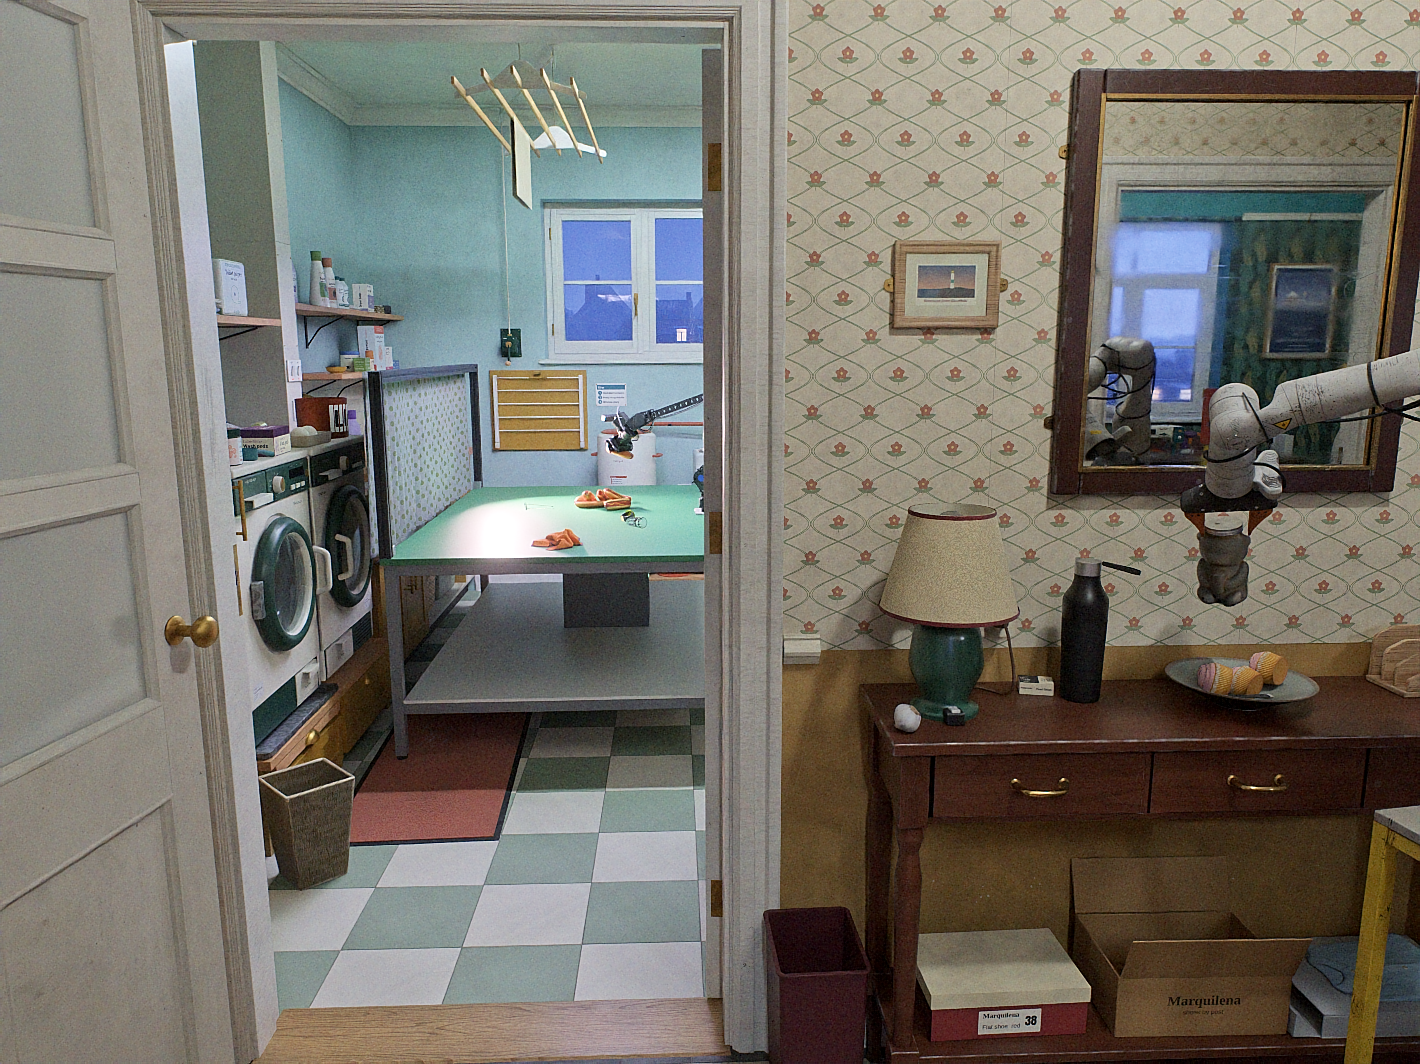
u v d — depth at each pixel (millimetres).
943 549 1748
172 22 1787
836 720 2070
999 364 1950
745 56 1812
